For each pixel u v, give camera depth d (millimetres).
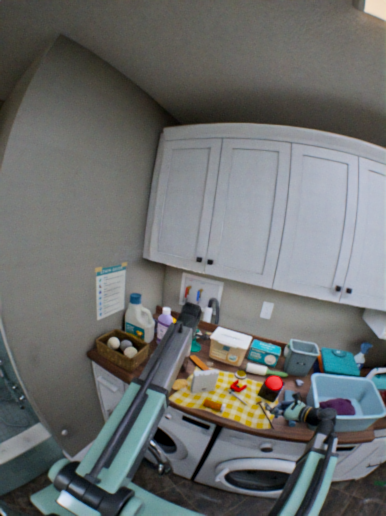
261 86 689
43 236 591
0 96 509
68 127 555
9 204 438
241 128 841
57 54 339
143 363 883
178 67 633
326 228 775
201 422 637
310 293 823
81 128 610
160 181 1079
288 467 456
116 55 517
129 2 222
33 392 532
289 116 890
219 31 384
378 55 190
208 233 997
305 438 453
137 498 142
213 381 745
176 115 1131
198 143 967
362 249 707
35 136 447
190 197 1025
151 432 288
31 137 435
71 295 755
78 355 808
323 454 218
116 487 146
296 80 567
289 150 793
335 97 568
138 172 1010
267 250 890
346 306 1010
